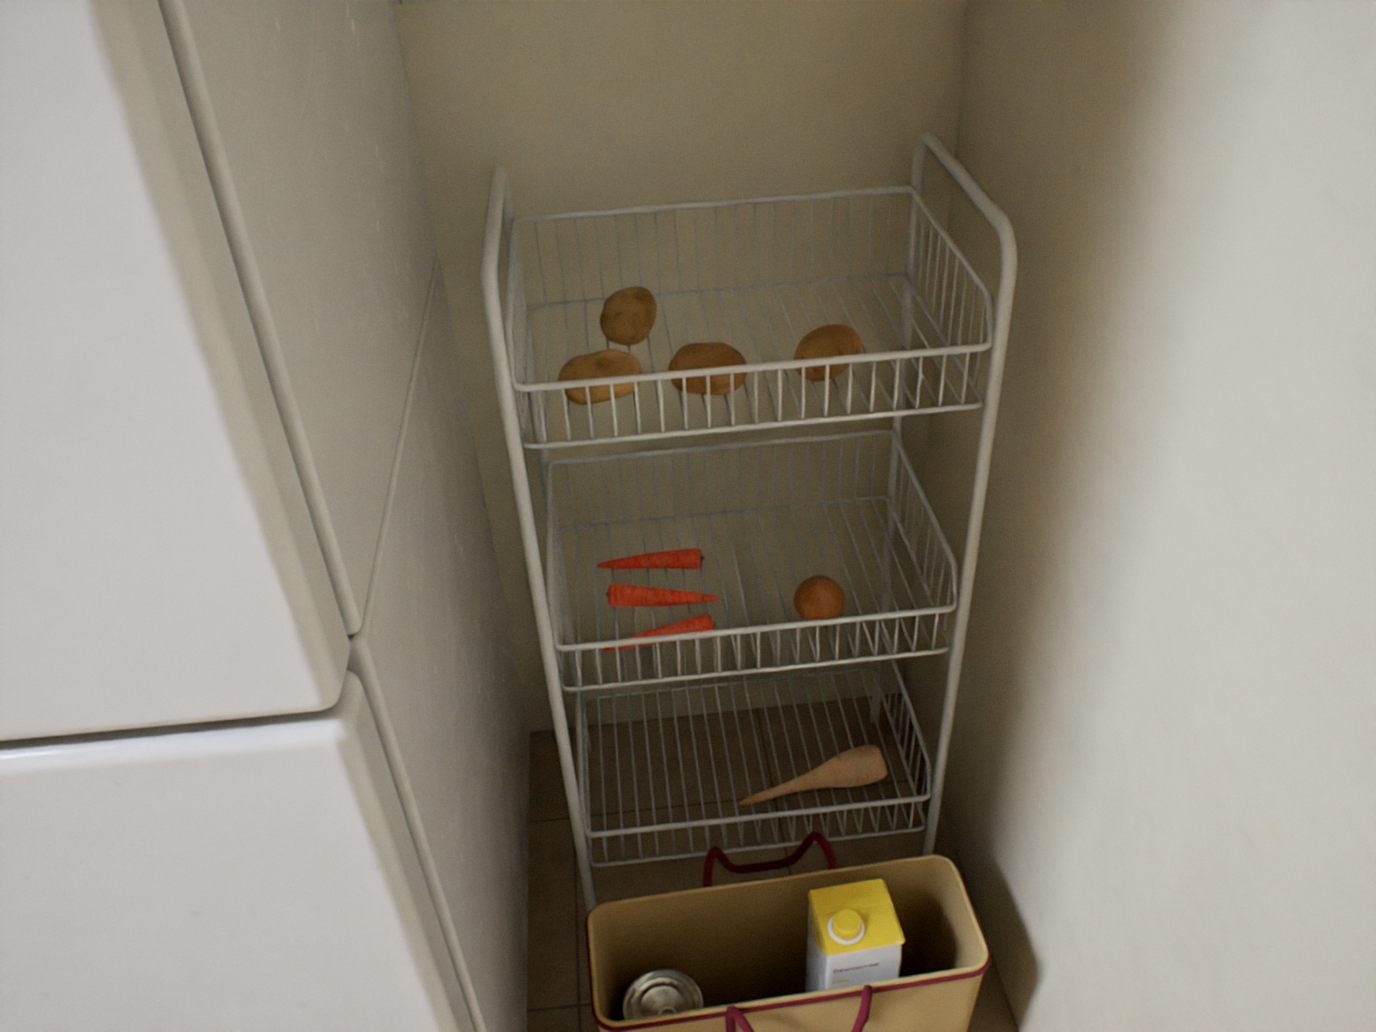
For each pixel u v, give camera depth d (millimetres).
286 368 516
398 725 679
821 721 1479
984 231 1008
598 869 1309
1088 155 777
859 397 1224
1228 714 661
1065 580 899
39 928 639
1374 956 536
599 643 1004
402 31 954
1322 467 547
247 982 690
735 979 1132
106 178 389
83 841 597
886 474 1291
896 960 980
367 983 702
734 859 1311
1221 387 635
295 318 538
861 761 1244
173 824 595
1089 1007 925
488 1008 896
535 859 1324
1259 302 588
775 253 1113
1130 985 837
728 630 1010
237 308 454
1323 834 573
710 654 1435
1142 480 746
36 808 578
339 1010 718
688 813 1368
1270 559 601
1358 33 485
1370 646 522
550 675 1016
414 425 831
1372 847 532
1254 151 577
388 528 706
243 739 566
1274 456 588
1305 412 557
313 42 620
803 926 1093
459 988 783
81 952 657
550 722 1481
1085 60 764
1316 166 526
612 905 1032
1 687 525
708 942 1087
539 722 1479
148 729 569
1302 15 523
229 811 593
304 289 559
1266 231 574
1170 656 729
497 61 977
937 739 1348
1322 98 516
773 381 1202
